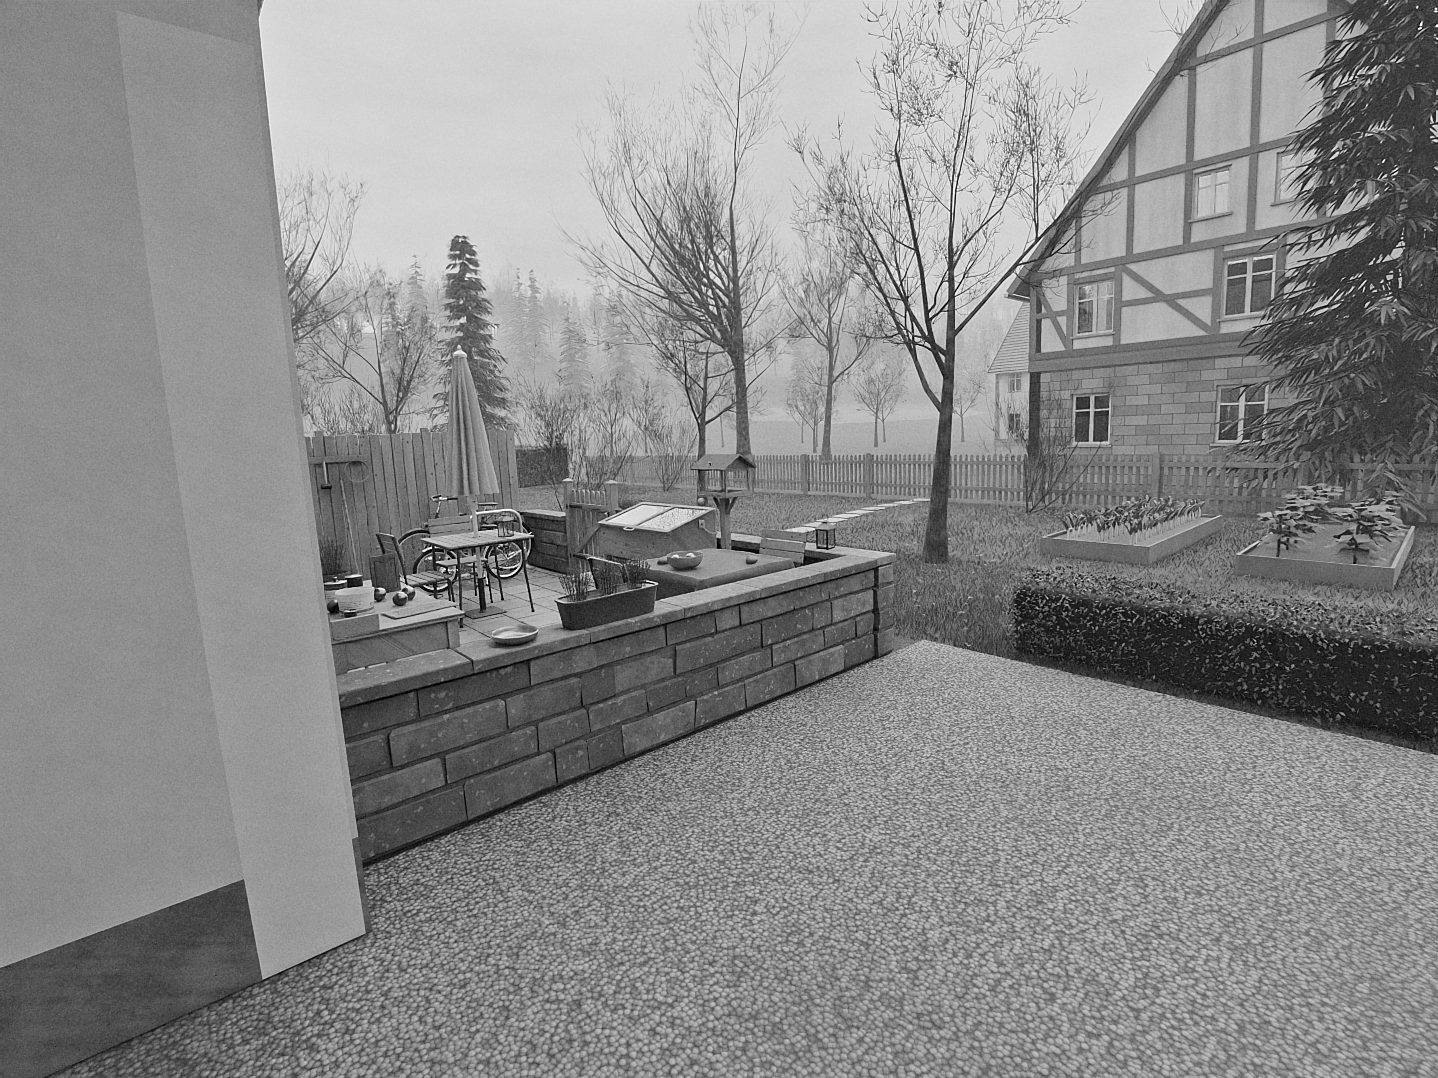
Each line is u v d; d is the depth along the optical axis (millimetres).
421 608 3108
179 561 1823
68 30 1579
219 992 1958
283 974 2064
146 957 1835
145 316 1731
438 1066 1738
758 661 3978
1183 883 2309
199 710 1879
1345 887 2234
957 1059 1702
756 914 2269
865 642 4651
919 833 2686
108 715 1746
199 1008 1936
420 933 2232
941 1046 1741
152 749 1814
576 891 2421
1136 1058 1673
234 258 1846
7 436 1578
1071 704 3842
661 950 2123
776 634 4046
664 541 5578
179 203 1755
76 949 1733
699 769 3285
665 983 1991
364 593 3042
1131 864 2427
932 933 2144
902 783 3073
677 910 2304
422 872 2558
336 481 7379
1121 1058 1675
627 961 2082
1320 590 5921
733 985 1974
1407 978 1849
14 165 1542
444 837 2786
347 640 2729
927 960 2034
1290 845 2477
